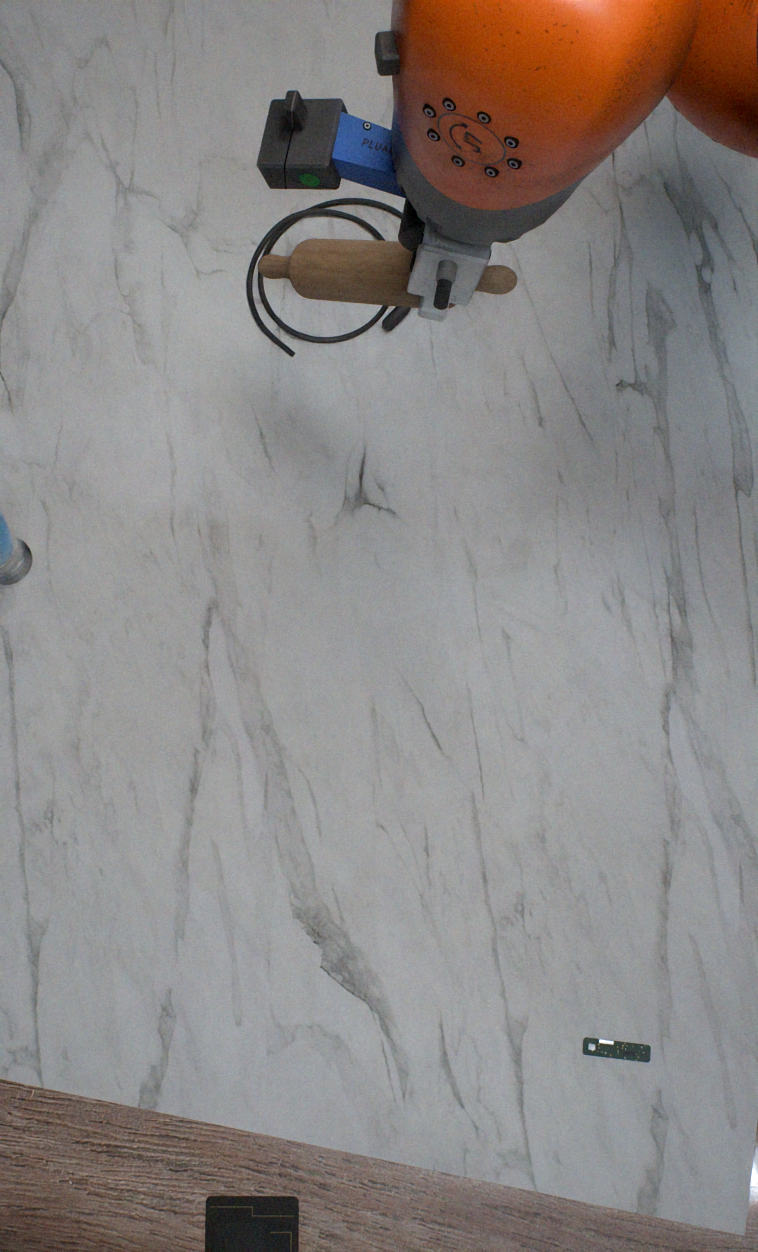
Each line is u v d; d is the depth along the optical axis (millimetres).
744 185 1020
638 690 927
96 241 1019
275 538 959
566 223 1015
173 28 1063
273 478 970
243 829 909
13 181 1033
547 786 913
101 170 1034
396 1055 872
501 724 923
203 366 992
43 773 921
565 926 890
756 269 1003
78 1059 875
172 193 1028
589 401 980
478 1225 847
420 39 470
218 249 1015
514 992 880
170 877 902
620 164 1026
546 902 894
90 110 1047
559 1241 844
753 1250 841
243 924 894
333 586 950
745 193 1018
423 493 965
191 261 1013
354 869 901
